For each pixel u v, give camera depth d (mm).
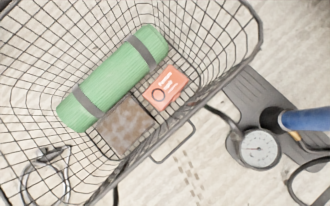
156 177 407
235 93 393
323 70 389
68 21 475
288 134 374
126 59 354
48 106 456
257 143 334
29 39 484
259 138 334
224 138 399
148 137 388
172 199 398
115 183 183
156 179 407
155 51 362
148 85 431
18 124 461
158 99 394
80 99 353
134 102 403
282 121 318
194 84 419
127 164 242
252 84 391
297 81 394
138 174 412
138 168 414
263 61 407
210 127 405
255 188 381
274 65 403
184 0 444
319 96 385
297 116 277
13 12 500
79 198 422
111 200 413
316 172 360
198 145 404
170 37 406
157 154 412
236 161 391
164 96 393
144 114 398
